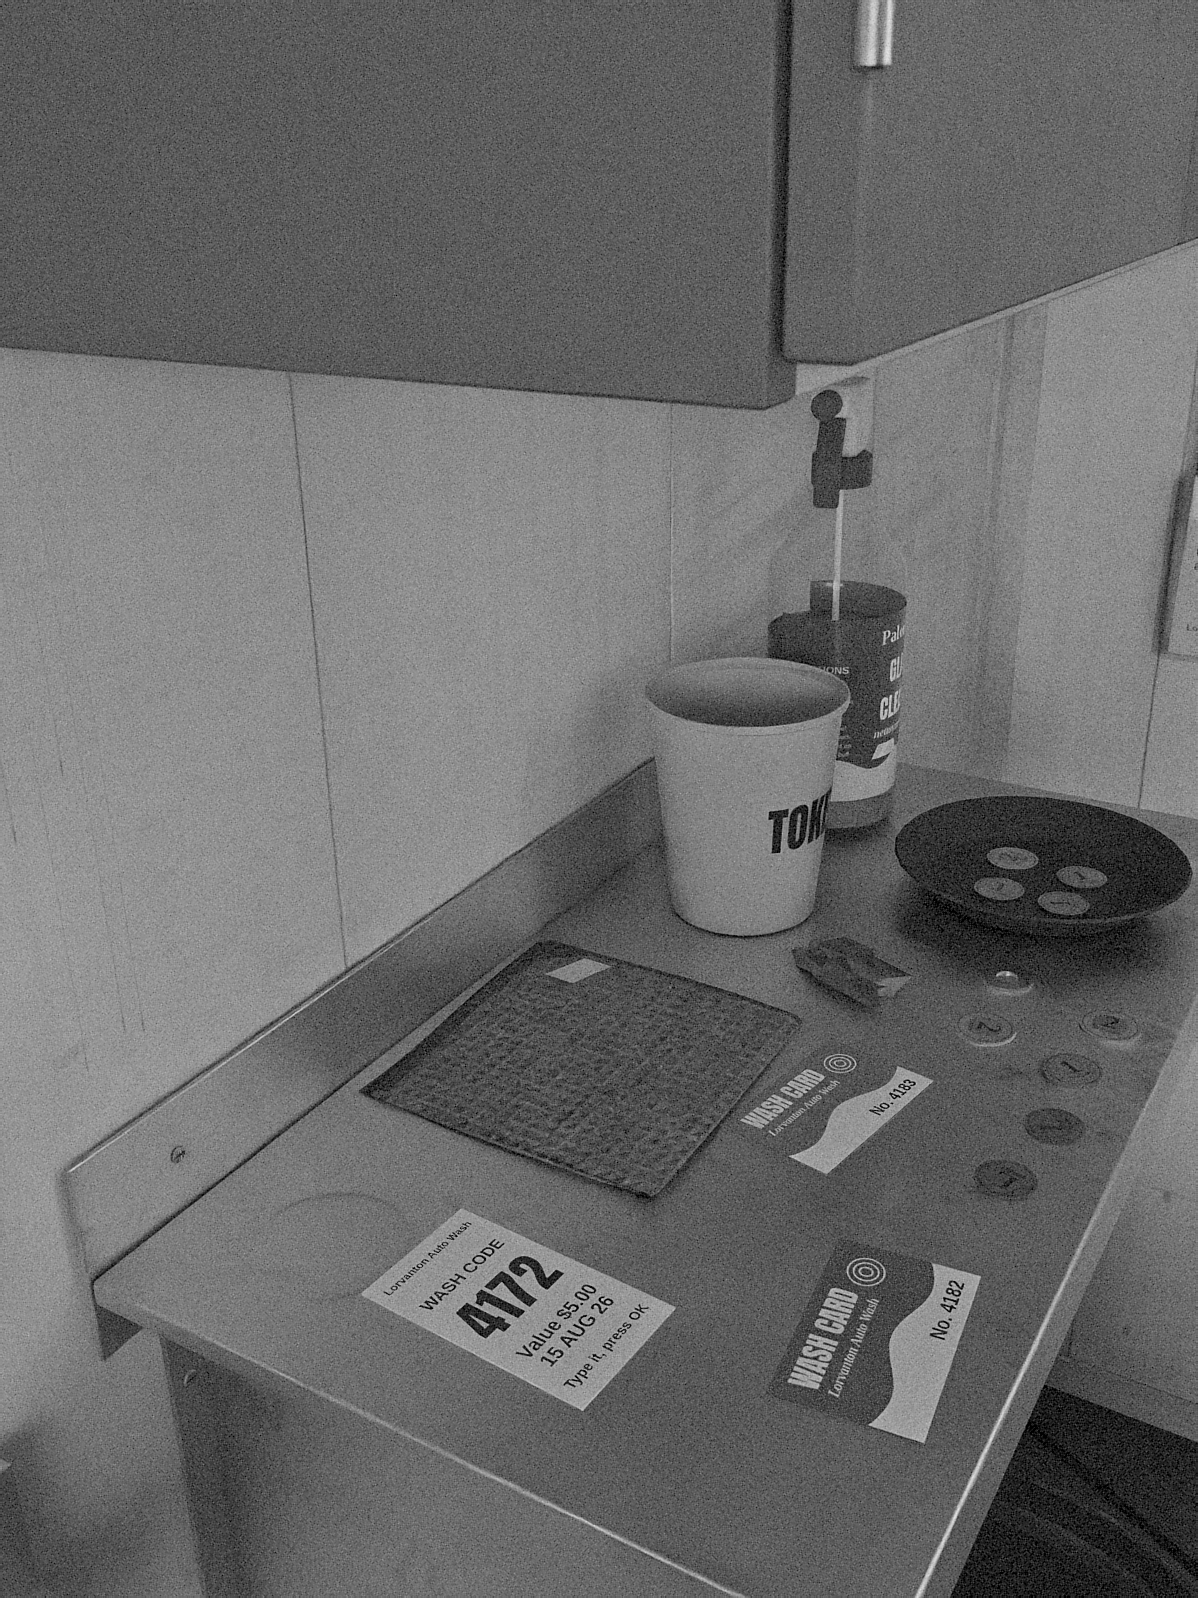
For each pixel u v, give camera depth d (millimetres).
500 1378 539
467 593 725
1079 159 429
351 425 633
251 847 629
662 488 868
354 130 362
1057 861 882
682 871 819
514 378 363
